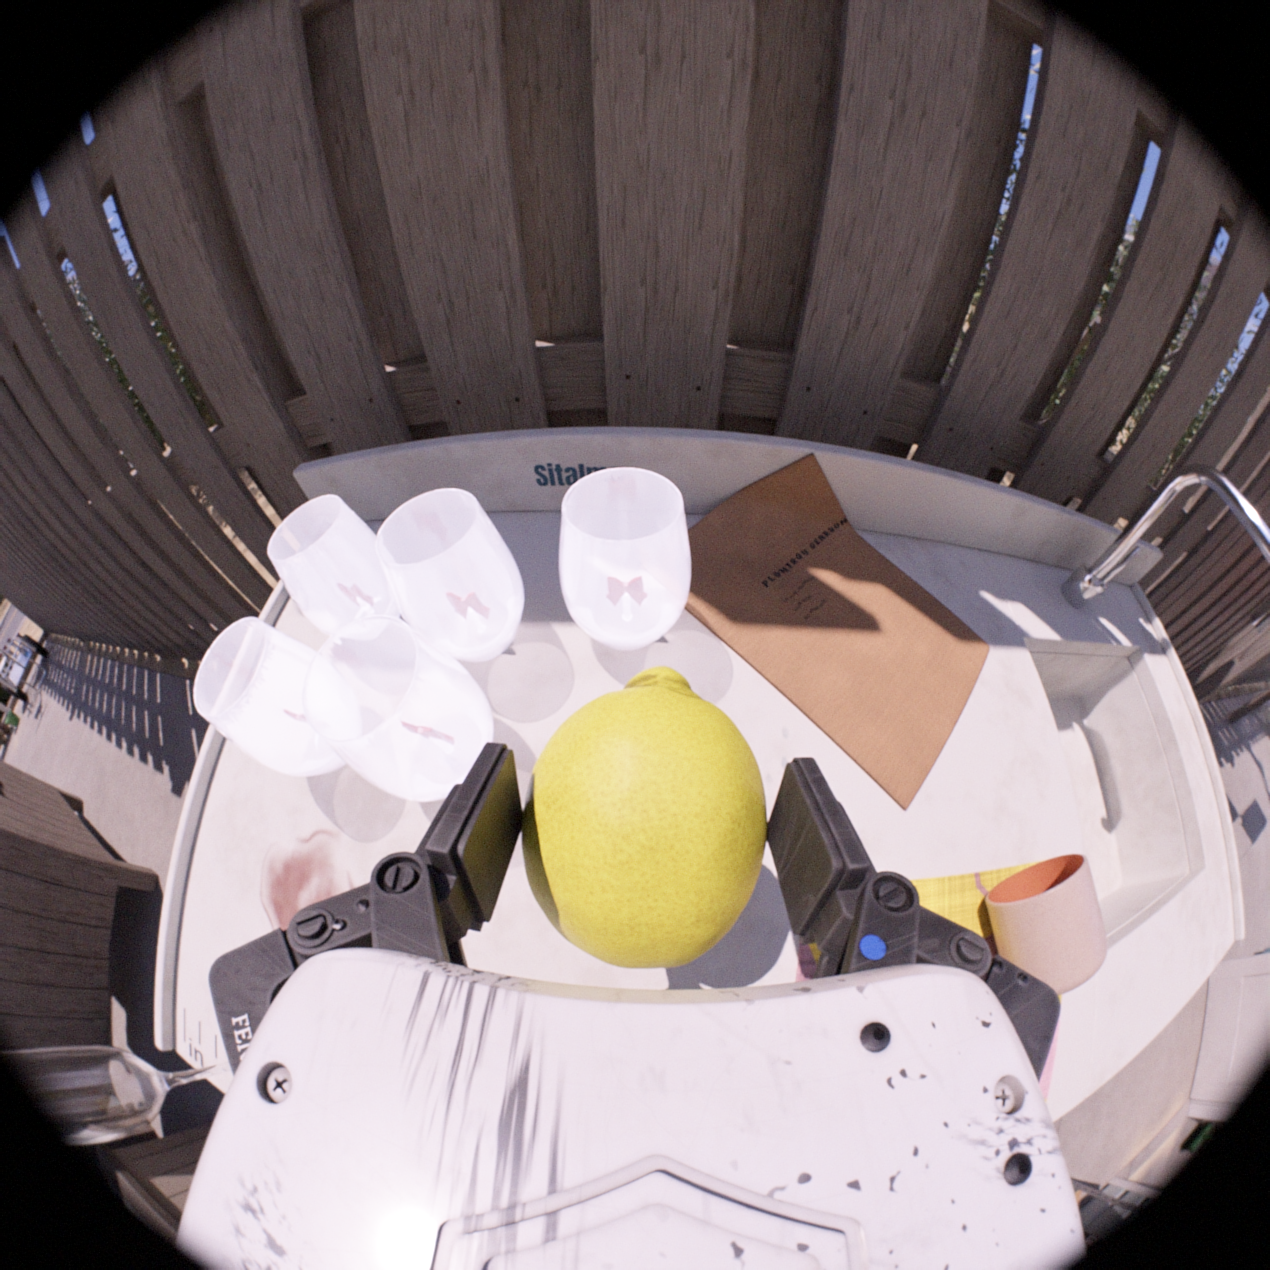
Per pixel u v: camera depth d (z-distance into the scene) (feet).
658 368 1.310
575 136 0.662
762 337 1.303
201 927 0.529
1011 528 1.133
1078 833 0.658
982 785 0.784
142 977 1.594
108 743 3.393
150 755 3.445
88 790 2.810
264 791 0.777
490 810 0.274
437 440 1.102
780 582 1.125
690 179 0.711
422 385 1.389
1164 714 0.825
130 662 4.389
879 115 0.394
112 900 1.639
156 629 3.478
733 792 0.306
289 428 1.413
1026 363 0.938
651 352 1.256
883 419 1.407
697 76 0.405
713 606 1.078
